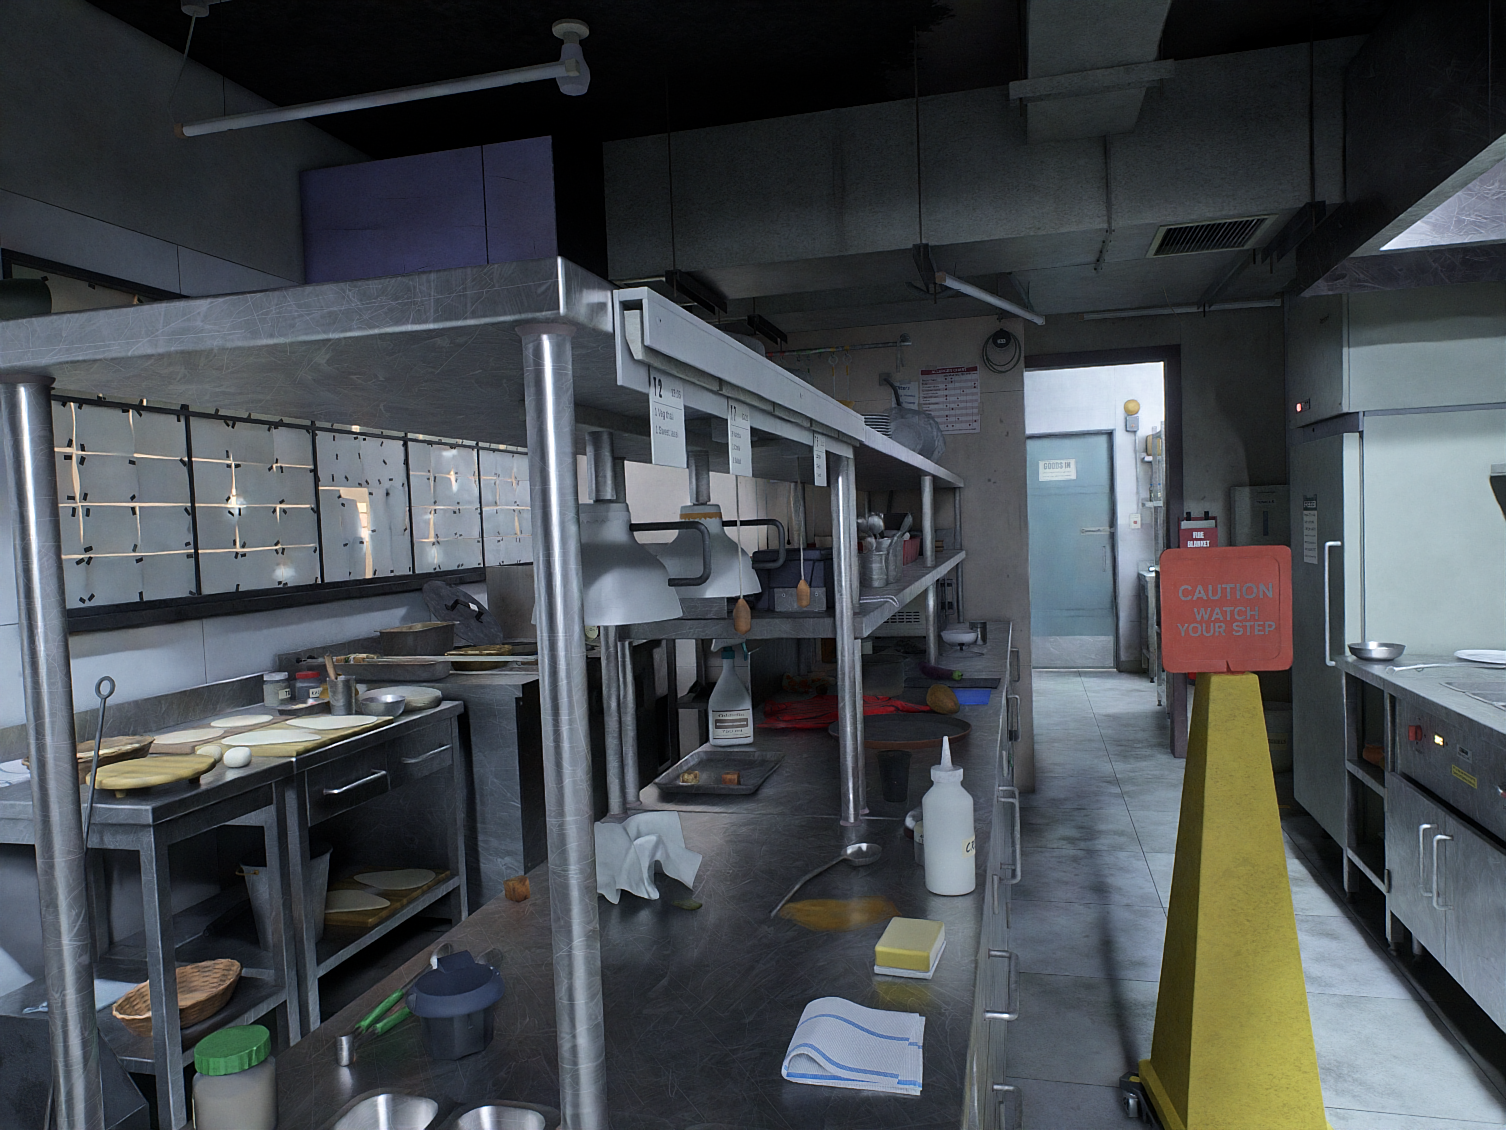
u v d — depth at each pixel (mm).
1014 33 3272
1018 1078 2523
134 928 2936
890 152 3253
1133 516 8591
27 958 2621
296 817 2562
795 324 4601
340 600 3857
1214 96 3012
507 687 3282
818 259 3354
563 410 677
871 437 1961
